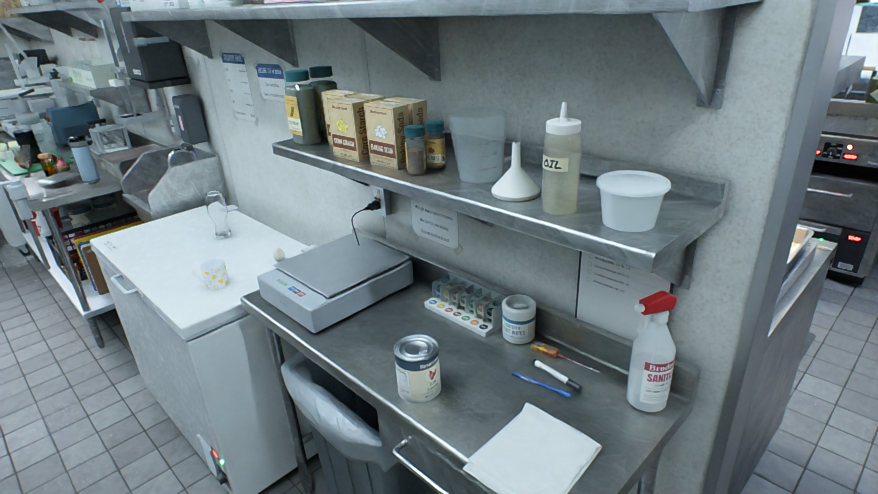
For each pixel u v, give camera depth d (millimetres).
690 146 1030
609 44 1074
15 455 2366
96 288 3104
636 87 1065
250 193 2603
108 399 2672
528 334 1392
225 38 2234
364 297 1583
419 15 1010
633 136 1105
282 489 2123
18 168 3200
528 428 1124
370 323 1533
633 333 1251
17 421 2563
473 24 1297
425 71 1417
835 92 1245
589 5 768
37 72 4089
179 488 2155
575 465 1028
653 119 1063
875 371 2550
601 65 1101
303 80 1506
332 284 1546
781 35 866
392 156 1296
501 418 1167
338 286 1533
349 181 1934
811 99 862
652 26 1003
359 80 1690
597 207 1017
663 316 1073
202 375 1752
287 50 1884
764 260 999
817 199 3178
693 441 1259
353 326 1523
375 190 1784
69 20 3372
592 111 1152
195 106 2605
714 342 1135
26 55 4323
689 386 1167
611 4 746
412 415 1190
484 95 1349
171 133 3117
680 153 1048
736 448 1299
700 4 700
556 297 1411
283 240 2219
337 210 2066
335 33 1694
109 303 3040
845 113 3428
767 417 1762
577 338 1352
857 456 2115
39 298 3666
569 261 1338
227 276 1891
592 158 1167
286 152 1570
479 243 1553
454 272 1616
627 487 1015
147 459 2303
